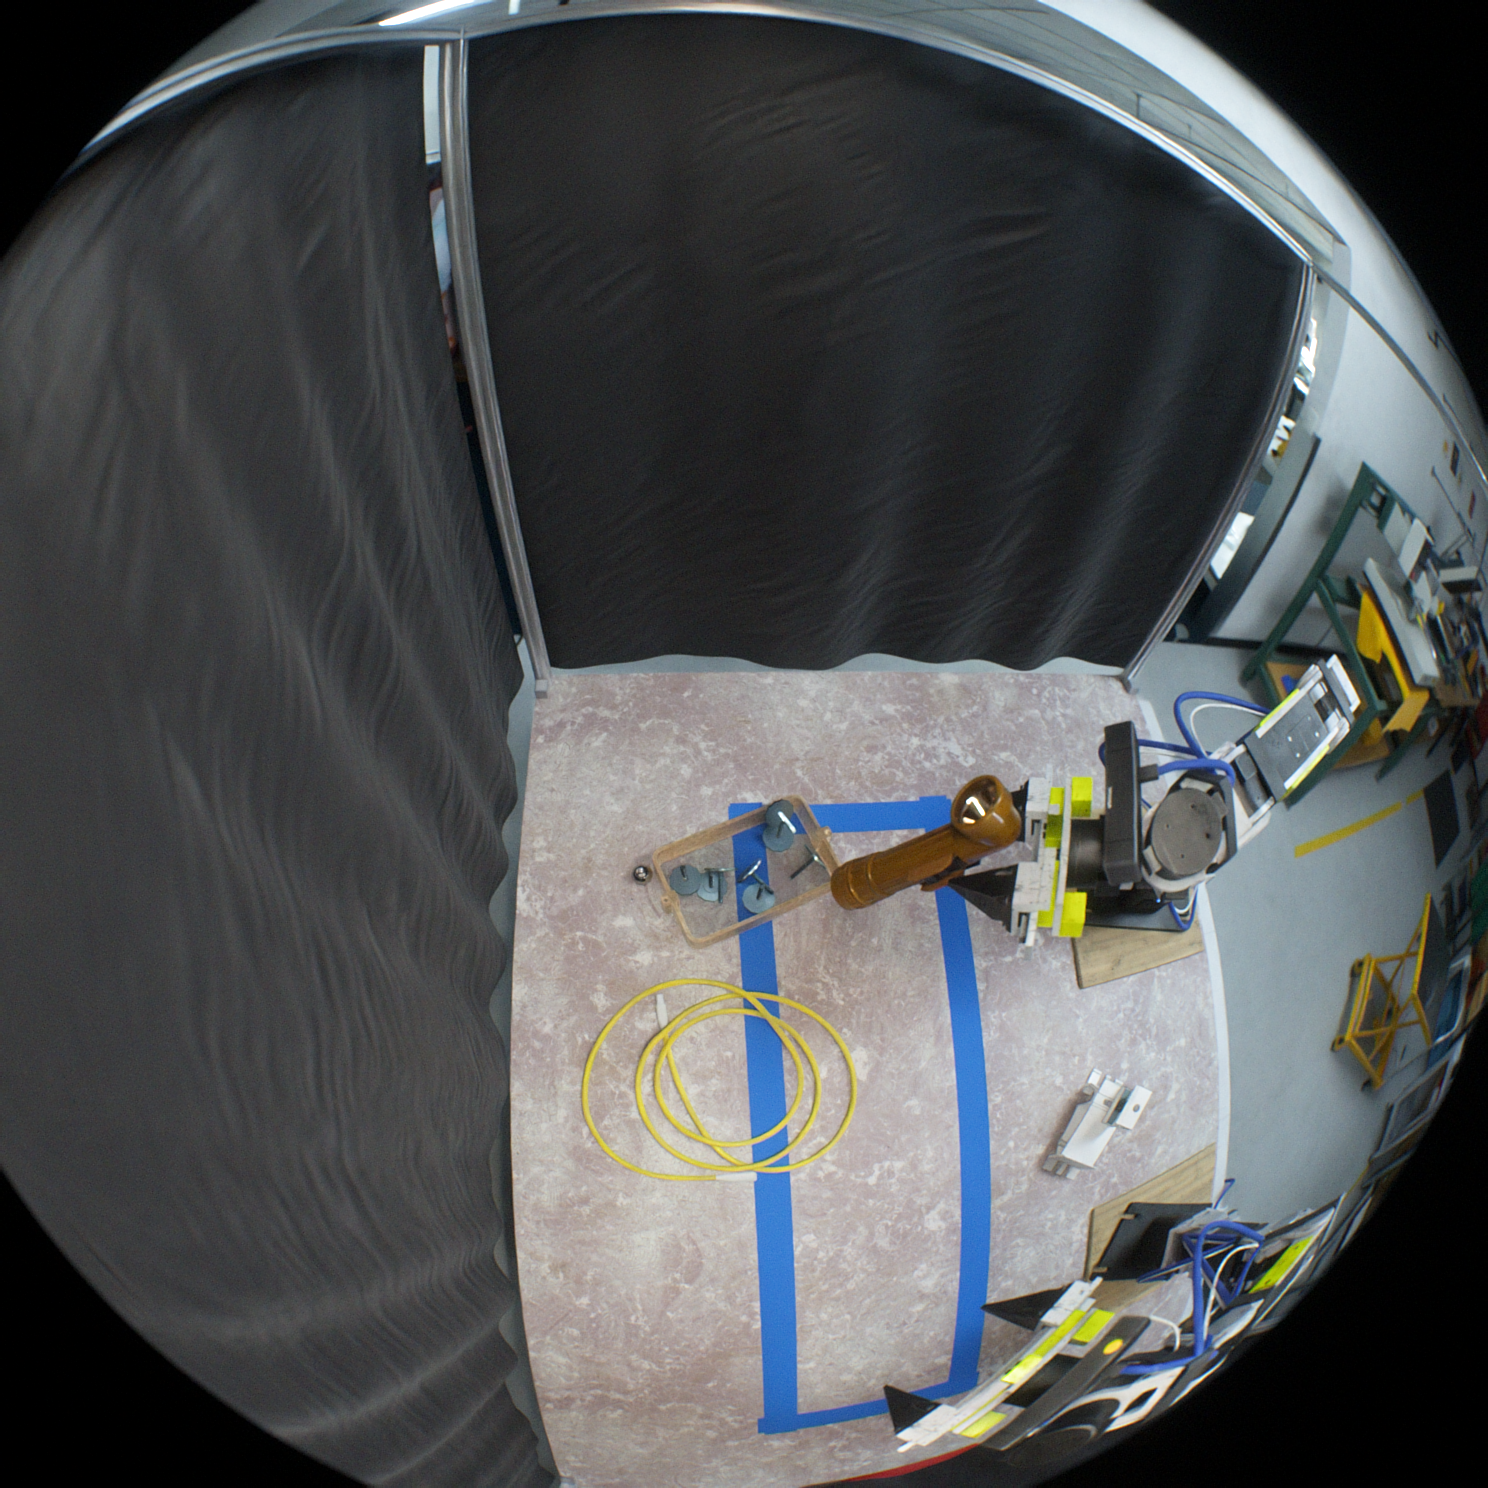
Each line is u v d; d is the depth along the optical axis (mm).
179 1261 89
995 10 1126
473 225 420
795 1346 455
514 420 620
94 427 126
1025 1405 144
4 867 85
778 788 857
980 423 638
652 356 588
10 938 81
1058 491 708
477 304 478
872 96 332
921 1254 524
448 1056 481
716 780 861
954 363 583
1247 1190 978
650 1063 666
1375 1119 759
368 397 369
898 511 753
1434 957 702
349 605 389
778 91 341
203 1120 170
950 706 933
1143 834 425
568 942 740
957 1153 598
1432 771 1888
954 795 855
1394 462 1132
